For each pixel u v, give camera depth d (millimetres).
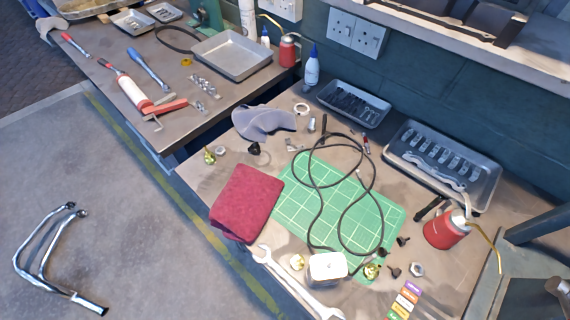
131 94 860
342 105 869
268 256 580
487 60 411
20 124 2051
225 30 1119
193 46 1039
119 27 1236
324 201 672
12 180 1729
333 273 471
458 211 534
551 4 471
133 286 1339
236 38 1119
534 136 639
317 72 917
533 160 676
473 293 535
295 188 695
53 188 1693
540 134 627
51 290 1197
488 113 684
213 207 600
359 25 748
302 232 621
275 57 1077
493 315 501
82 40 1162
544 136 624
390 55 783
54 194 1666
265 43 1088
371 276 537
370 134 817
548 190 695
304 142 795
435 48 678
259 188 649
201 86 949
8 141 1941
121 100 911
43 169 1785
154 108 834
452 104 740
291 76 1151
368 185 704
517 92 608
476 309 514
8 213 1582
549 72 367
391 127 837
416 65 745
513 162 716
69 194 1667
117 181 1730
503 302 511
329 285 552
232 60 1059
